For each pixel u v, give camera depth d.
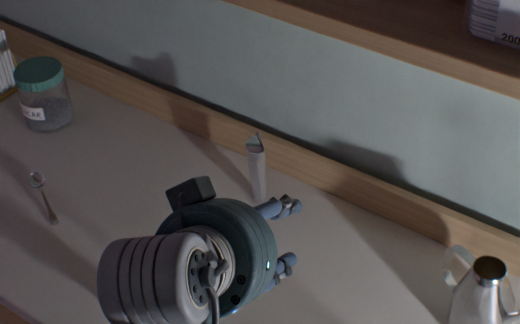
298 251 1.267
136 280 0.599
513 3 0.746
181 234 0.615
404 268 1.229
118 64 1.593
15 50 1.722
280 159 1.386
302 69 1.293
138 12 1.465
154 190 1.391
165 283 0.591
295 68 1.301
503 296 1.064
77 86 1.634
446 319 1.154
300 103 1.339
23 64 1.500
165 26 1.441
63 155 1.475
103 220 1.343
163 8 1.417
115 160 1.456
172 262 0.593
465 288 1.080
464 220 1.212
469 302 1.075
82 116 1.559
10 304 1.232
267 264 0.717
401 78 1.180
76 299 1.221
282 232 1.300
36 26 1.696
